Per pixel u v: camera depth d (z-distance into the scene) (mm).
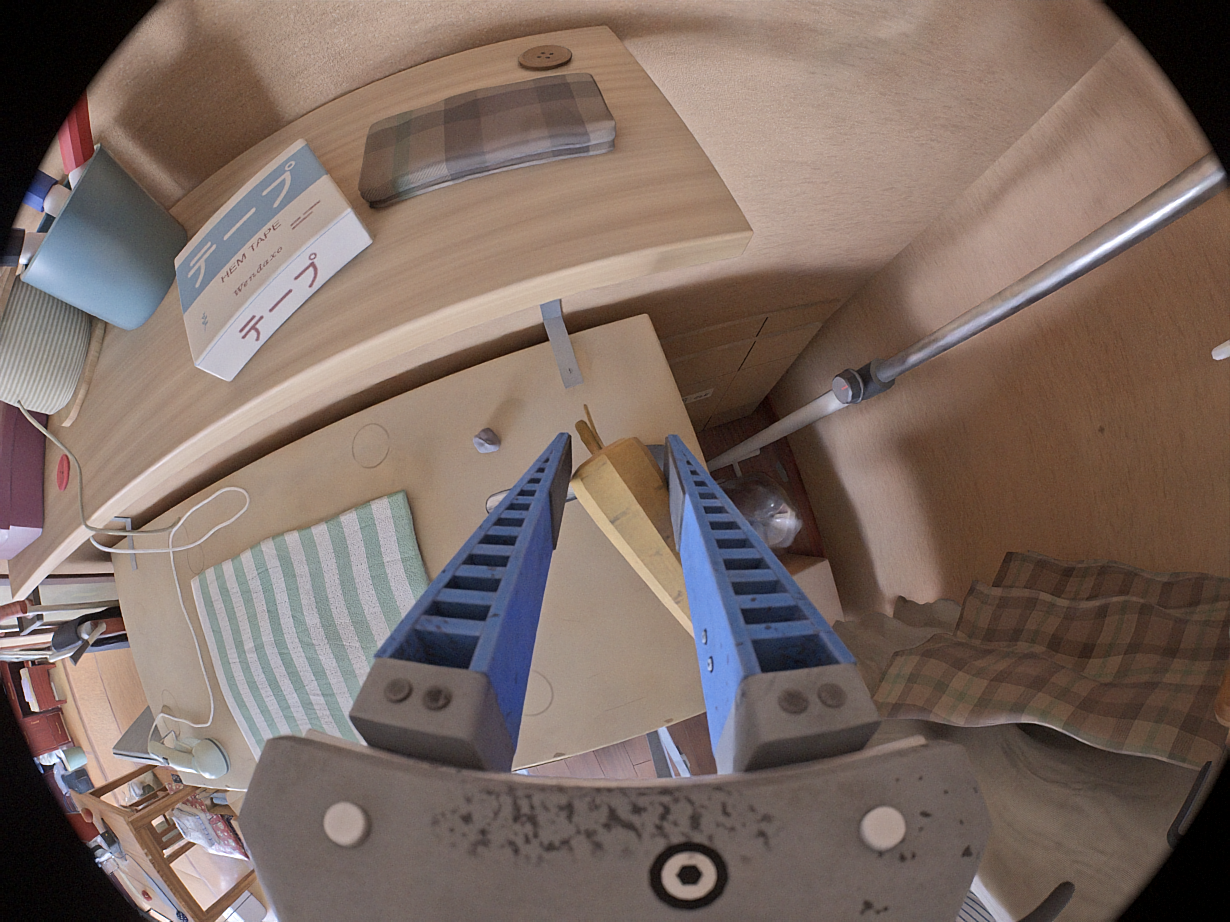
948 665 275
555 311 497
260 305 102
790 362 994
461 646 66
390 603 442
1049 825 117
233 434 123
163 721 359
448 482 476
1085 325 309
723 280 563
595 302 516
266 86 102
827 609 953
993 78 186
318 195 103
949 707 243
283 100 117
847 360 873
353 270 122
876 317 729
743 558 89
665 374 514
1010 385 473
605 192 133
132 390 106
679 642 472
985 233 412
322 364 118
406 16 109
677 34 172
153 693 365
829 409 545
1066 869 75
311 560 437
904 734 315
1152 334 210
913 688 292
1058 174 250
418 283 123
